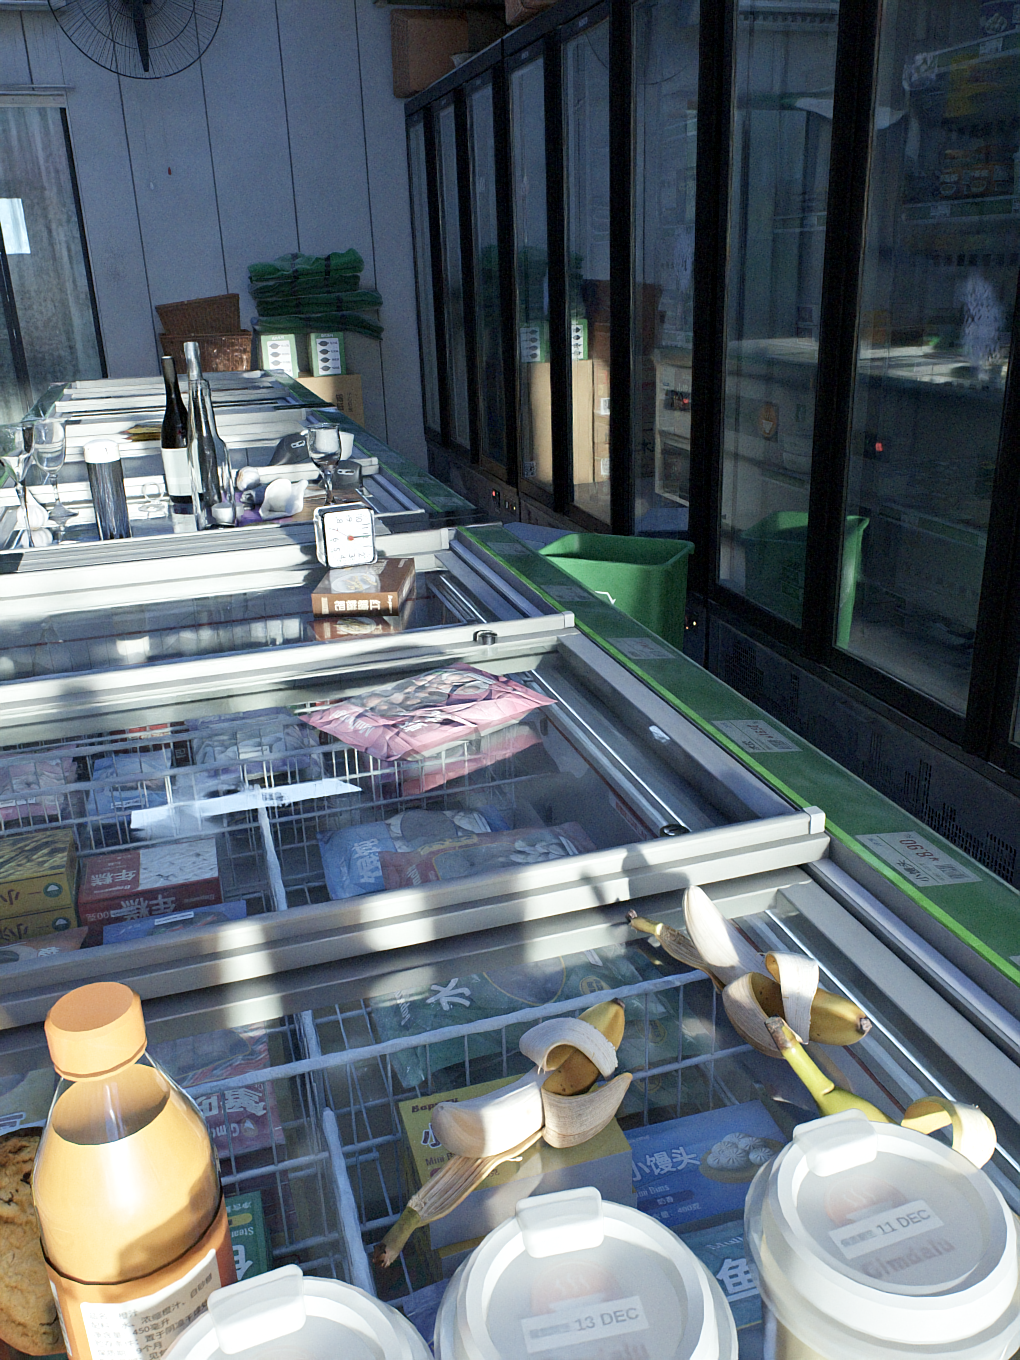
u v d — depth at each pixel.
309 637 1.797
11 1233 0.473
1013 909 0.771
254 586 1.815
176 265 5.914
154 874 1.230
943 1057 0.667
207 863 1.249
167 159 5.739
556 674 1.346
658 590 2.929
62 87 5.457
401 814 1.337
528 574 1.611
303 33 5.740
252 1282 0.354
